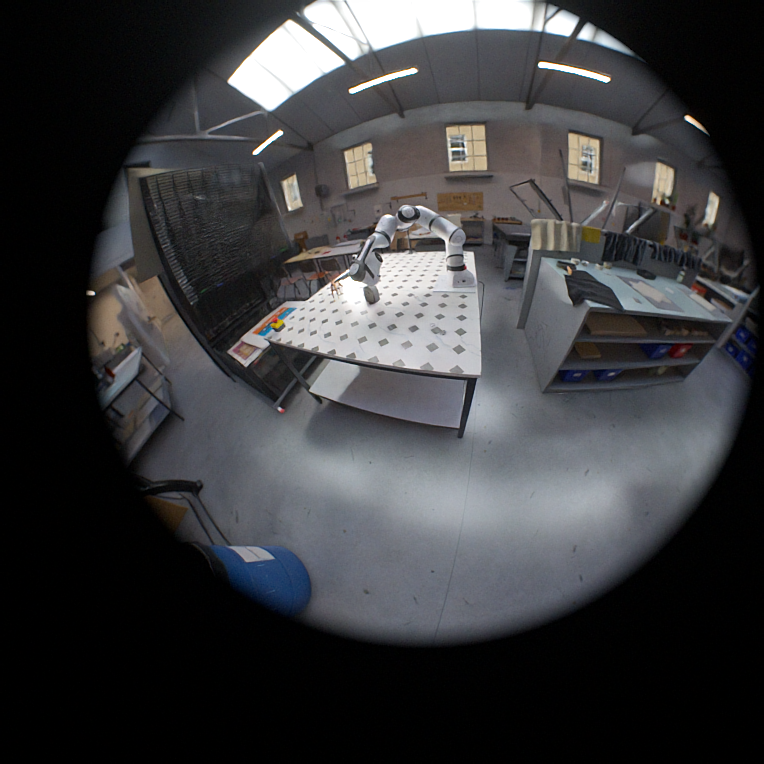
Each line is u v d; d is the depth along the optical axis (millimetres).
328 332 897
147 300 3138
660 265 994
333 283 1155
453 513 664
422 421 1012
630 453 602
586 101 1816
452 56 1685
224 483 580
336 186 5442
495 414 1191
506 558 385
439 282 1261
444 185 4854
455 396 1142
